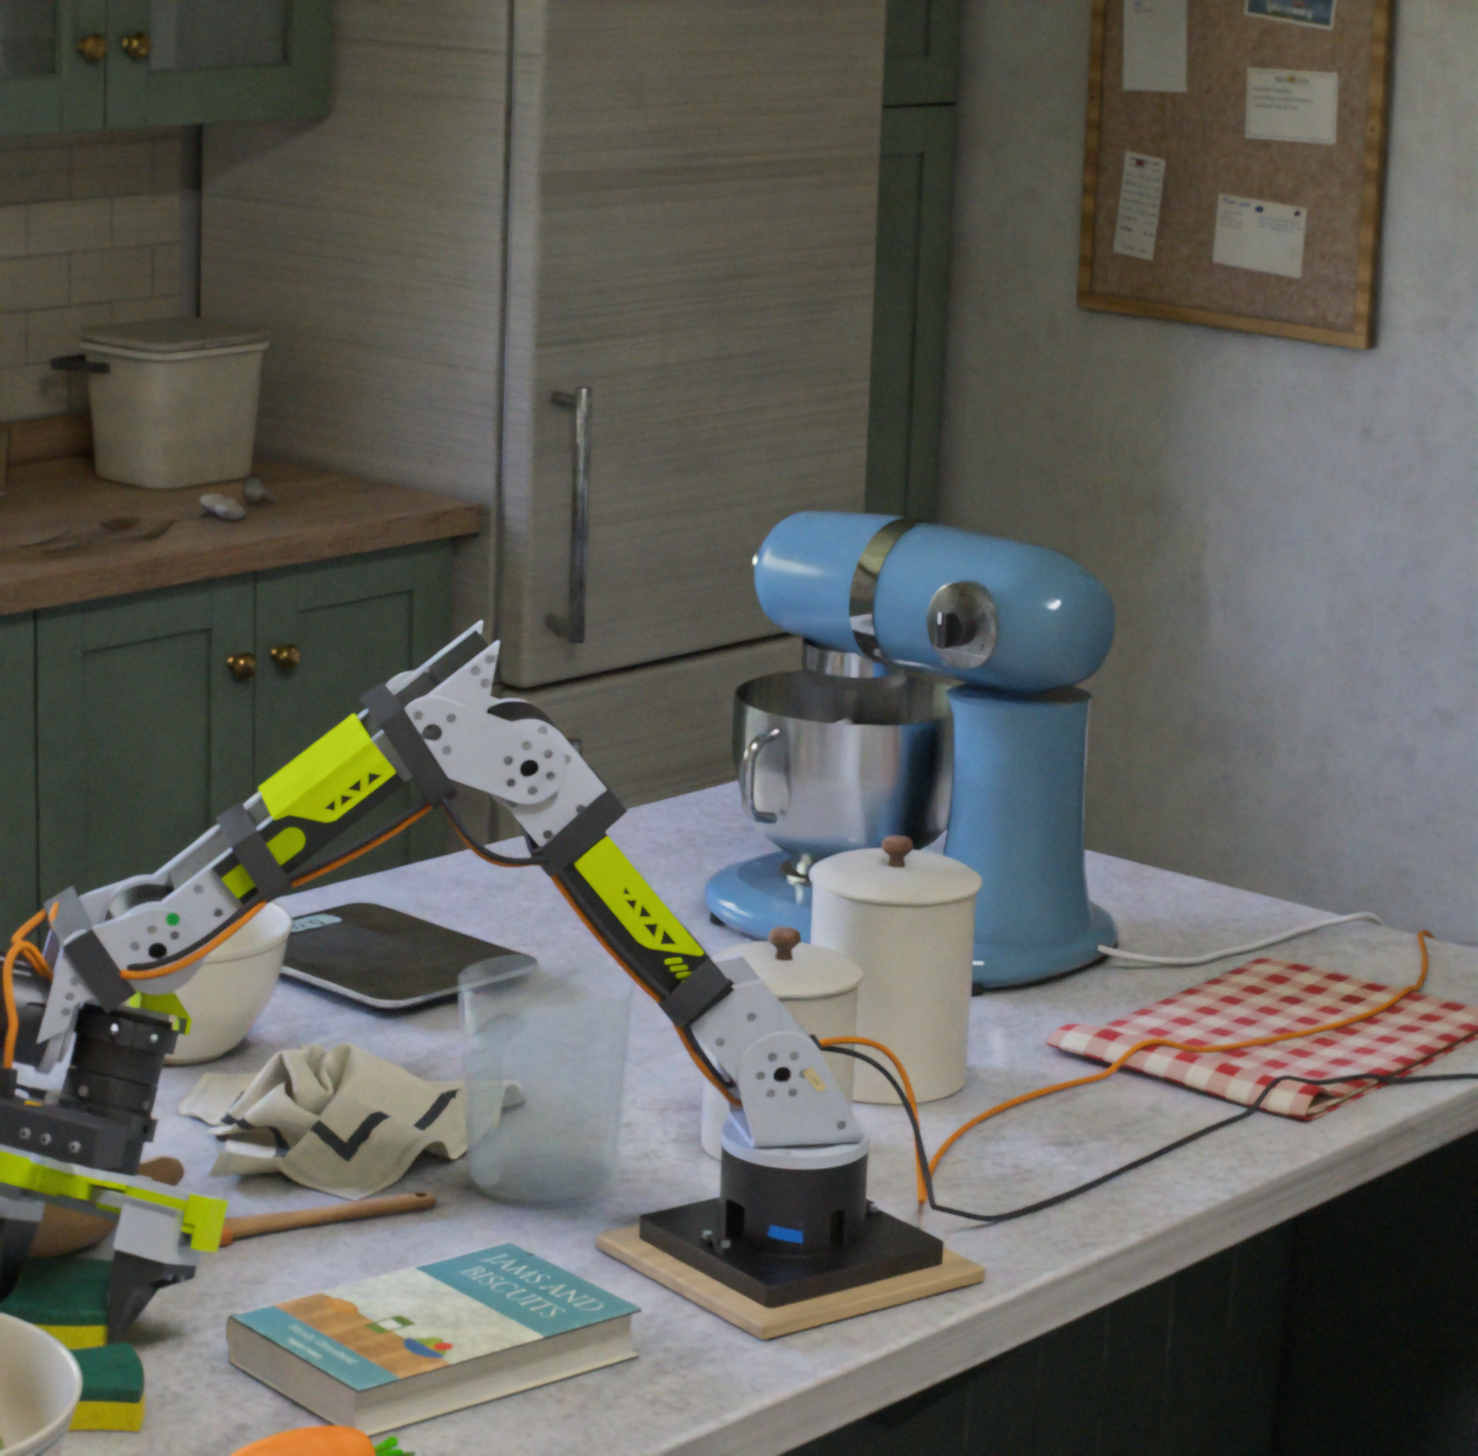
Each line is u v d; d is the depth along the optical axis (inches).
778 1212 92.13
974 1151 103.04
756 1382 87.39
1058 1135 104.50
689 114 195.07
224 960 105.29
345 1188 98.39
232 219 203.32
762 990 91.08
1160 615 215.65
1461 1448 124.68
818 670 121.21
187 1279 87.32
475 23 188.62
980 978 116.41
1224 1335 125.84
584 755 198.66
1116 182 211.87
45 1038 86.70
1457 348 199.50
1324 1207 126.95
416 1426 84.26
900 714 126.42
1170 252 210.22
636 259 194.20
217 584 182.47
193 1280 91.98
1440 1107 108.34
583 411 190.09
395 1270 93.21
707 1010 90.71
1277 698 211.16
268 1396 85.48
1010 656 115.48
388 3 192.56
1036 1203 98.65
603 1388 86.74
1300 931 123.50
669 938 90.02
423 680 88.63
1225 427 210.46
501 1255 91.04
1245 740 213.11
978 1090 107.96
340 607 189.52
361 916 119.90
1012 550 116.53
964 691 118.23
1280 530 209.14
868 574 118.47
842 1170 92.23
